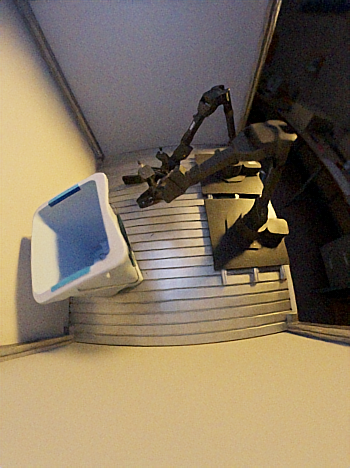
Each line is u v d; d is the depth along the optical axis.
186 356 0.406
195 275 0.596
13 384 0.160
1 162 0.244
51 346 0.410
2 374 0.177
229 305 0.557
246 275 0.585
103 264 0.266
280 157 0.235
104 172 0.804
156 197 0.471
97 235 0.555
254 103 2.049
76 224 0.450
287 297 0.549
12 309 0.312
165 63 0.366
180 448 0.100
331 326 0.320
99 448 0.092
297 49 0.743
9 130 0.235
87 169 0.720
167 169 0.559
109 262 0.267
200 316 0.553
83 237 0.524
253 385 0.206
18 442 0.067
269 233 0.557
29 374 0.211
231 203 0.652
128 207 0.706
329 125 0.833
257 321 0.533
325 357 0.224
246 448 0.089
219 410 0.158
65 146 0.507
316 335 0.357
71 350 0.424
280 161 0.254
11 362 0.238
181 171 0.328
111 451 0.091
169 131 0.734
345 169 0.822
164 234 0.652
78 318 0.569
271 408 0.139
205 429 0.126
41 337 0.404
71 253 0.467
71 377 0.241
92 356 0.390
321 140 0.946
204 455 0.090
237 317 0.554
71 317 0.571
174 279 0.608
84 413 0.143
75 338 0.546
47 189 0.453
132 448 0.098
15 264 0.336
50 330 0.453
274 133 0.201
